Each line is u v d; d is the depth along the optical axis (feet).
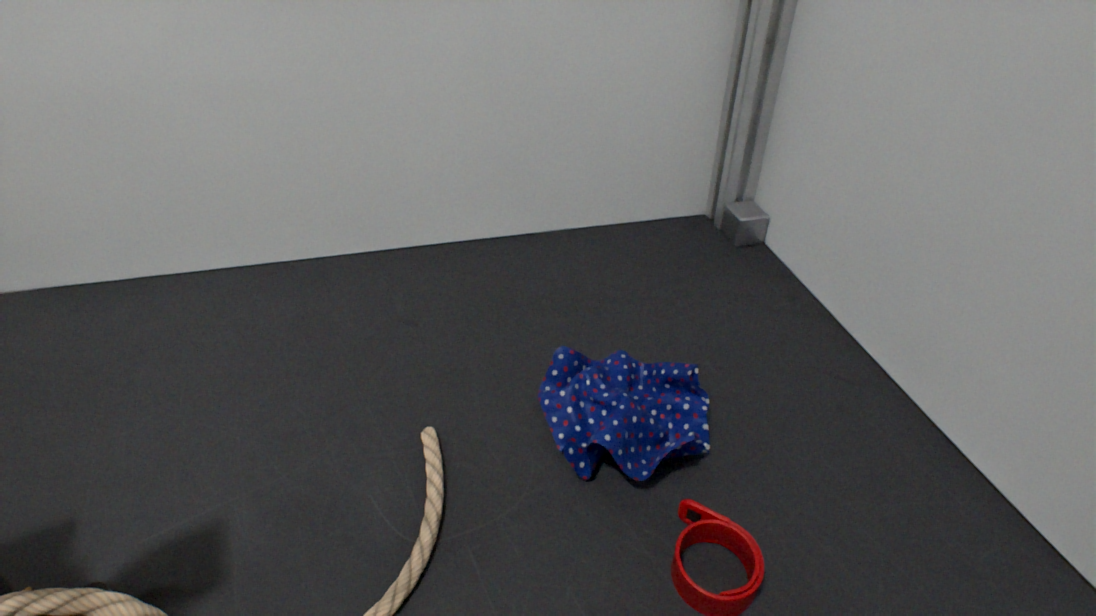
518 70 1.854
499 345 1.711
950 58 1.284
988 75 1.203
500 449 1.408
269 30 1.643
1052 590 1.130
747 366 1.635
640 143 2.095
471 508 1.278
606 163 2.114
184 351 1.694
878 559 1.178
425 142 1.929
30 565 1.180
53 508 1.282
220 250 2.000
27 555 1.197
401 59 1.761
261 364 1.649
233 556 1.189
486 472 1.355
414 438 1.435
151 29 1.585
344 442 1.425
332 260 2.081
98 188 1.798
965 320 1.333
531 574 1.158
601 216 2.244
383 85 1.795
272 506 1.282
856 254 1.669
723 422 1.472
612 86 1.949
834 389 1.562
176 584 1.144
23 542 1.219
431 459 1.338
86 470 1.361
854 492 1.305
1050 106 1.092
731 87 1.991
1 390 1.572
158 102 1.692
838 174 1.701
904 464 1.365
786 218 1.997
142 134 1.734
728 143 2.065
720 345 1.707
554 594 1.126
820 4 1.680
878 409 1.503
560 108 1.957
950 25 1.275
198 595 1.126
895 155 1.476
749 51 1.847
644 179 2.187
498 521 1.253
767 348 1.695
